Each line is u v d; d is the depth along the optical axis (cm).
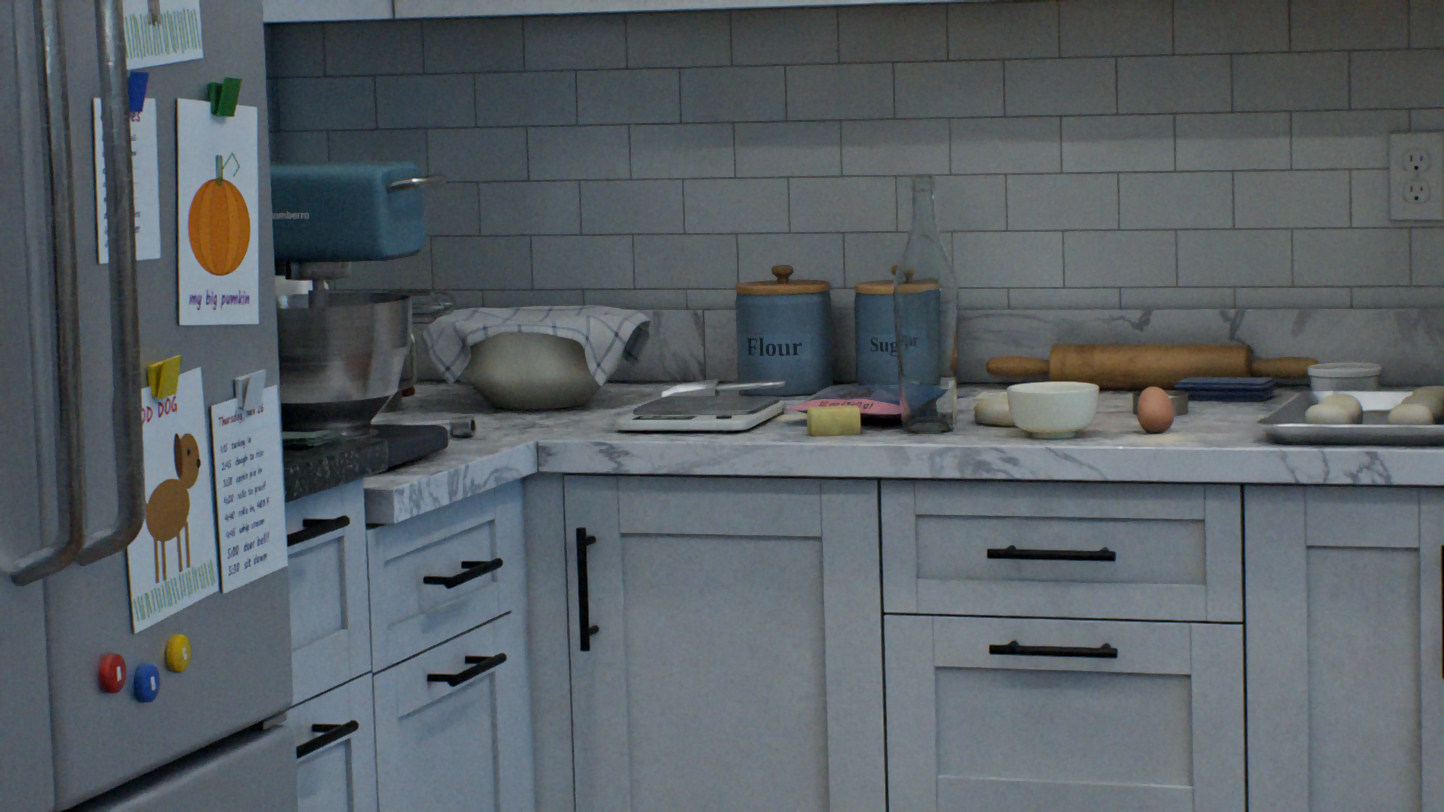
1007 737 407.1
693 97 473.8
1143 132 454.4
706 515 415.1
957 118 462.2
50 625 287.9
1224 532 395.1
